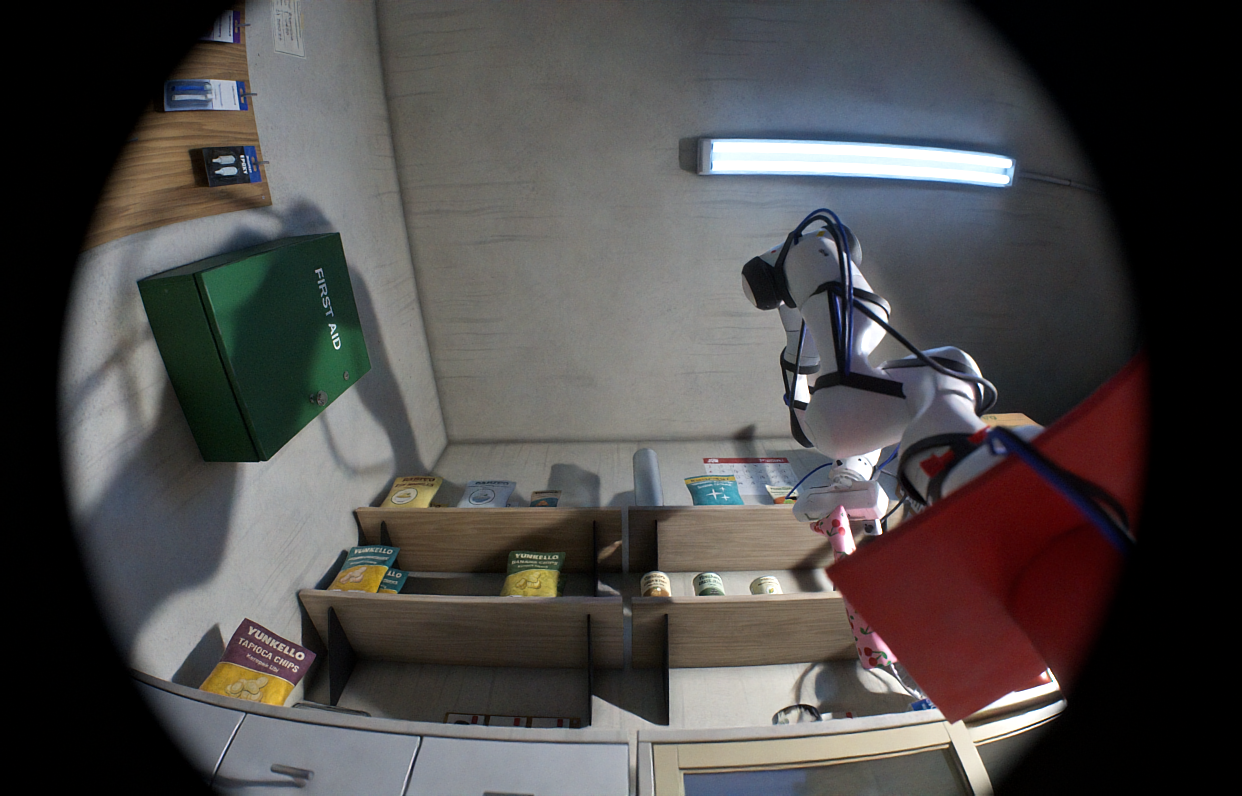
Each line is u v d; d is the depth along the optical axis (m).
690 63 1.523
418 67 1.536
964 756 0.505
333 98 1.258
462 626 1.124
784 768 0.533
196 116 0.767
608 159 1.672
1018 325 1.899
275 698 0.738
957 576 0.358
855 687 1.098
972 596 0.370
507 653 1.167
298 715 0.589
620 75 1.546
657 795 0.511
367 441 1.502
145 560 0.696
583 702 1.108
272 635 0.835
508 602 1.082
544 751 0.560
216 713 0.574
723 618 1.091
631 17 1.462
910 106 1.547
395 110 1.600
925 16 1.398
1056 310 1.859
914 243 1.768
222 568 0.880
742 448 2.112
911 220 1.730
